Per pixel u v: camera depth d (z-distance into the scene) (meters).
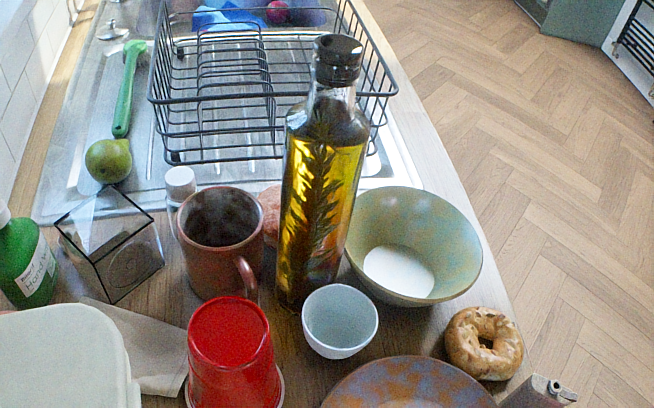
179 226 0.430
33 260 0.446
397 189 0.501
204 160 0.570
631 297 1.657
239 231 0.507
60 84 0.691
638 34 2.314
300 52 0.740
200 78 0.606
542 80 2.340
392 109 0.666
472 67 2.320
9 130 0.568
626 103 2.356
